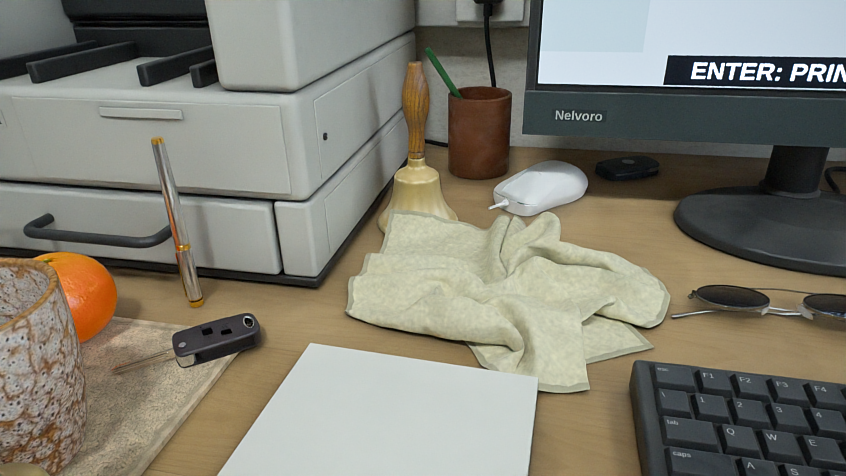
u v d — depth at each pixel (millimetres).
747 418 296
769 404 304
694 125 513
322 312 436
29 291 308
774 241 491
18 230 500
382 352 390
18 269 302
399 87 649
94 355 388
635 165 670
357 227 546
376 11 549
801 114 490
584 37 501
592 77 515
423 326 395
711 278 467
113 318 427
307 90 416
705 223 529
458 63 777
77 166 457
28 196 479
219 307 445
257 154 415
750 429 290
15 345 252
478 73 777
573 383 353
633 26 489
